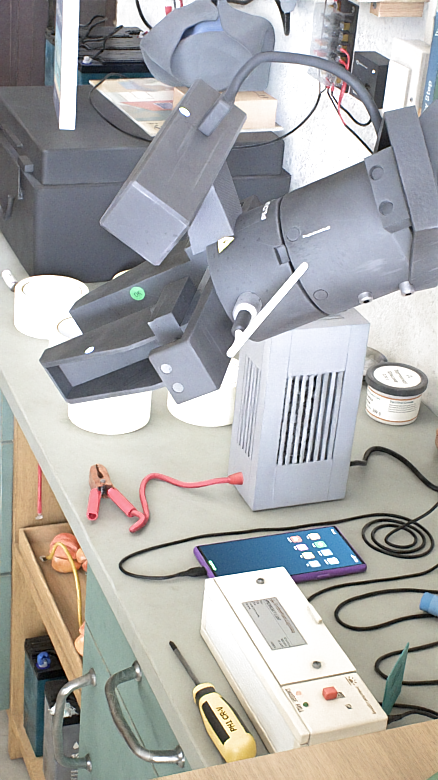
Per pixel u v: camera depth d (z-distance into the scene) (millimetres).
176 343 565
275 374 1392
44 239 1911
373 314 1844
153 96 2123
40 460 1560
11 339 1791
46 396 1660
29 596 2029
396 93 1643
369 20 1774
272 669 1137
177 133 592
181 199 556
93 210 1917
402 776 986
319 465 1468
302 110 1987
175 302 589
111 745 1508
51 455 1538
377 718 1095
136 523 1408
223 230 602
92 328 679
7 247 2069
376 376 1668
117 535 1408
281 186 2007
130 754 1439
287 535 1415
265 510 1474
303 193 593
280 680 1126
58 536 1934
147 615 1293
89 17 3792
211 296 595
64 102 1934
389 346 1810
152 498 1476
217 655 1233
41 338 1800
